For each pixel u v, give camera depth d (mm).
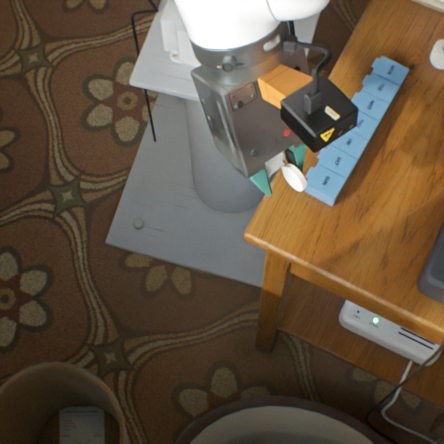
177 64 1118
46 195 1605
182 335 1511
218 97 660
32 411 1367
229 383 1480
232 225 1568
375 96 951
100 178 1616
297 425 1338
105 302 1532
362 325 1290
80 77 1693
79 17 1744
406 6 1018
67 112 1666
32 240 1574
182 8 615
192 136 1352
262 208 927
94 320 1521
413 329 1003
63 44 1722
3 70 1703
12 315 1525
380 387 1474
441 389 1292
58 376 1287
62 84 1689
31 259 1562
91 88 1684
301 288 1352
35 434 1420
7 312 1527
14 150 1639
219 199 1520
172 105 1655
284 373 1485
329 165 920
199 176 1481
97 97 1677
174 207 1581
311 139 603
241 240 1558
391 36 1003
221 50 629
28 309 1528
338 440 1328
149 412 1463
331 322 1332
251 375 1485
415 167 943
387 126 961
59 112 1667
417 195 931
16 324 1519
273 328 1312
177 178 1601
